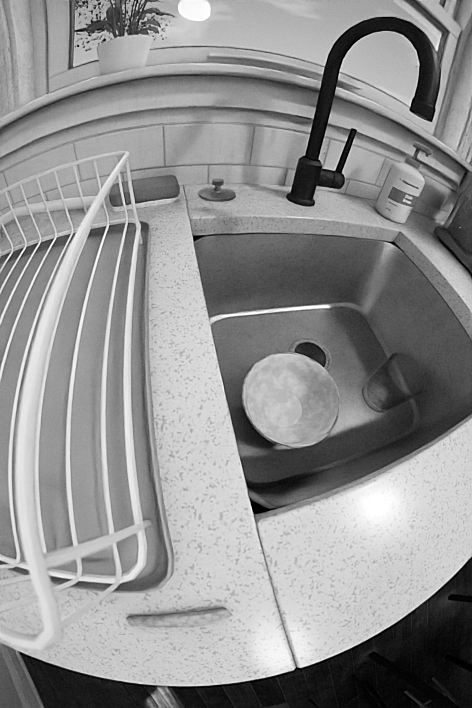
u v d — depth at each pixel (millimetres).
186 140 302
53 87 152
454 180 382
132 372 166
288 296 480
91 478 123
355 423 380
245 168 369
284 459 341
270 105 265
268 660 63
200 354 182
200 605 90
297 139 327
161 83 201
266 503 155
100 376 162
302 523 123
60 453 128
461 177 368
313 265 423
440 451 150
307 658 62
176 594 93
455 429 166
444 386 335
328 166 380
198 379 171
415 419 388
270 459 340
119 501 119
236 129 300
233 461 142
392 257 410
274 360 376
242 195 358
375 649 377
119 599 84
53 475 119
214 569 104
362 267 449
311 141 274
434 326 348
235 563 107
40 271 221
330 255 409
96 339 178
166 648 65
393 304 439
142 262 234
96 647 51
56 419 140
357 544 114
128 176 182
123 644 61
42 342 53
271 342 457
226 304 461
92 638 57
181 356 180
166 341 186
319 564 108
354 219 359
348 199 421
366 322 514
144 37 104
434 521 118
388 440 364
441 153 318
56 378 156
